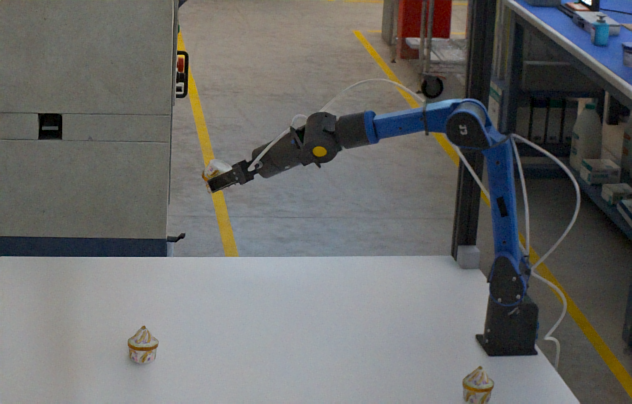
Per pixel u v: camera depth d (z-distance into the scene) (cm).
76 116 377.7
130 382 239.0
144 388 236.8
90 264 290.9
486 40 281.4
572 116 652.4
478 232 581.2
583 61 506.0
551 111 652.4
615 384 442.2
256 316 266.0
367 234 579.0
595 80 503.8
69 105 377.0
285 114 753.7
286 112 757.6
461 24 986.0
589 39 530.2
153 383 238.7
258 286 280.2
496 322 248.5
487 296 274.8
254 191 631.0
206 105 769.2
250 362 246.7
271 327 261.1
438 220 595.4
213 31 949.1
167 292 277.0
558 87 633.3
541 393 233.4
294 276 285.3
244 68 850.9
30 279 282.7
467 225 291.8
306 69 850.7
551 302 509.0
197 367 244.7
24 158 380.7
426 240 572.2
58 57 373.9
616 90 481.6
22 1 370.5
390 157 681.6
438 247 564.5
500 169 242.9
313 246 565.6
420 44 793.2
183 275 285.6
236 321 263.7
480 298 273.9
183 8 1022.0
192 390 236.2
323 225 589.2
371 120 249.8
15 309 268.2
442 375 241.0
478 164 287.7
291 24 974.8
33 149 380.1
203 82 817.2
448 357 248.0
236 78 827.2
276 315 266.4
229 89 802.7
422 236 576.7
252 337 256.8
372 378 240.3
